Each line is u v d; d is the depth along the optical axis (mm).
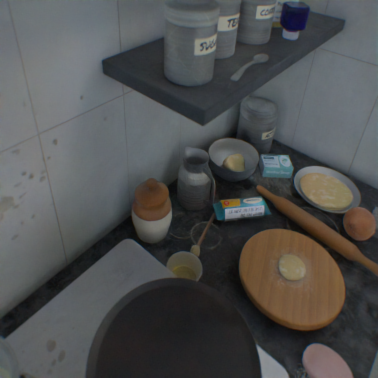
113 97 693
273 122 1072
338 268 758
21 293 696
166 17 532
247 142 1105
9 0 474
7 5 474
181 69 555
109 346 507
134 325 533
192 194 893
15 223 619
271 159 1058
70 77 595
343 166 1079
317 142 1104
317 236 859
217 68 633
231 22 635
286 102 1120
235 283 765
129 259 685
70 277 752
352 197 989
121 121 738
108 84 670
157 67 621
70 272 761
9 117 535
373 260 837
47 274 734
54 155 631
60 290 727
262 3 690
